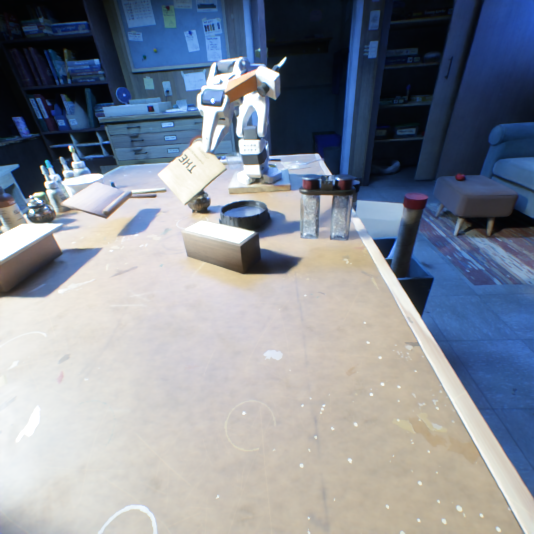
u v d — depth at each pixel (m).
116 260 0.442
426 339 0.270
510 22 2.300
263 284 0.363
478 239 1.912
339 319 0.301
